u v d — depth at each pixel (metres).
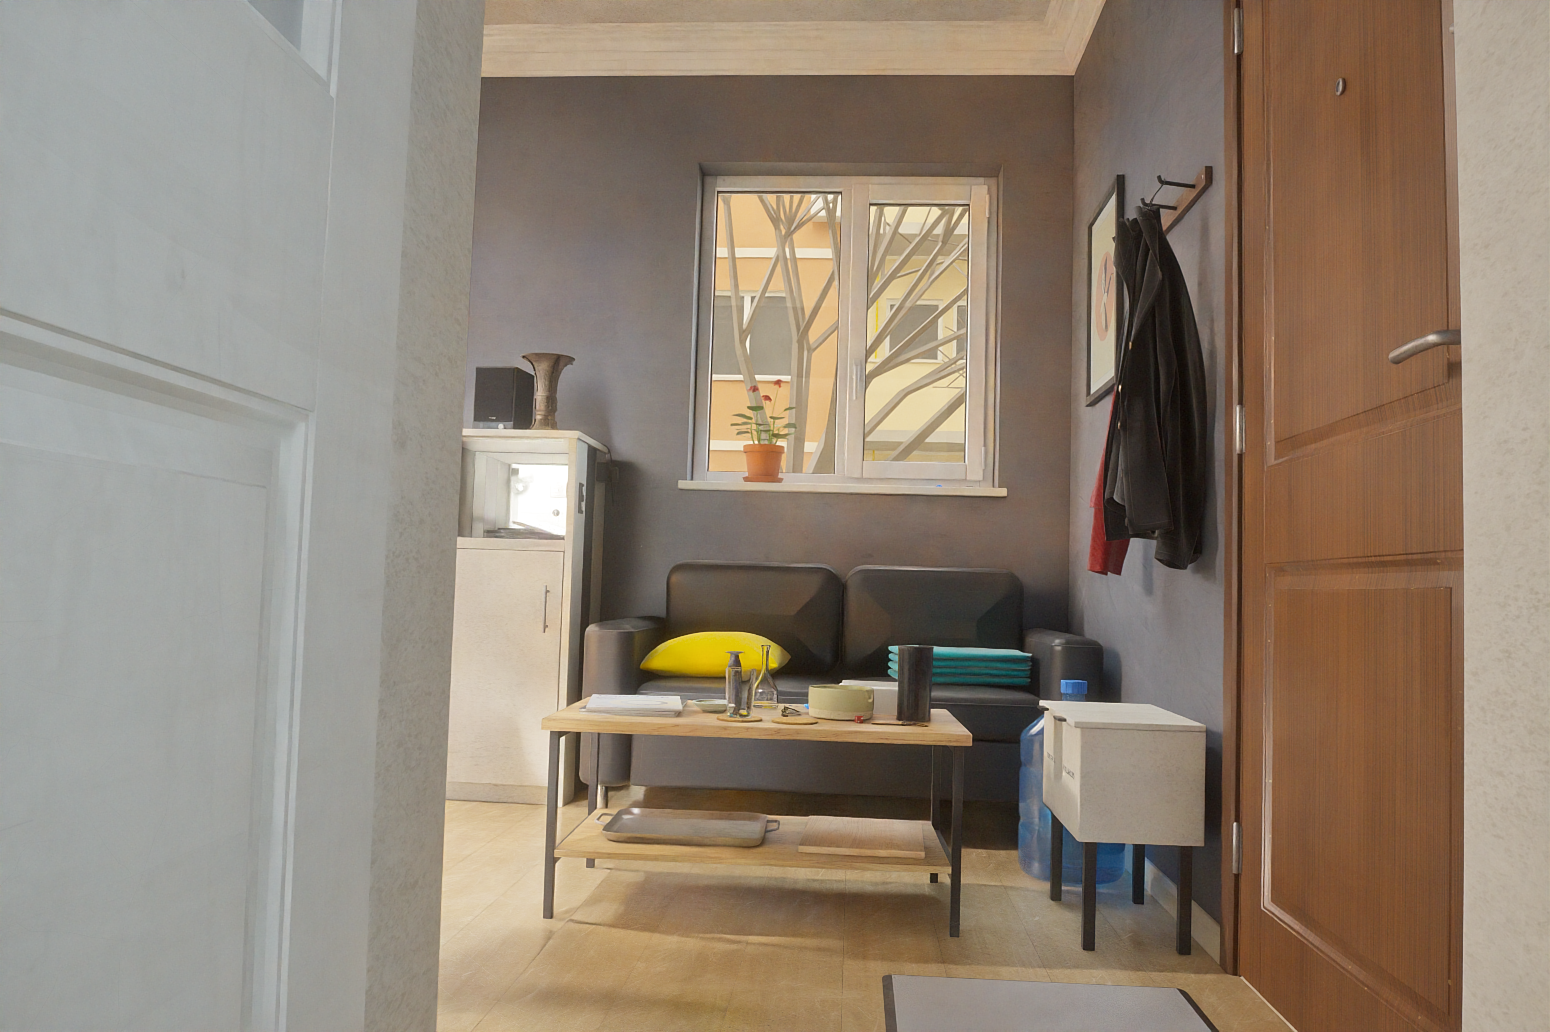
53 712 0.448
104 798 0.480
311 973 0.669
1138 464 2.447
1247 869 2.148
